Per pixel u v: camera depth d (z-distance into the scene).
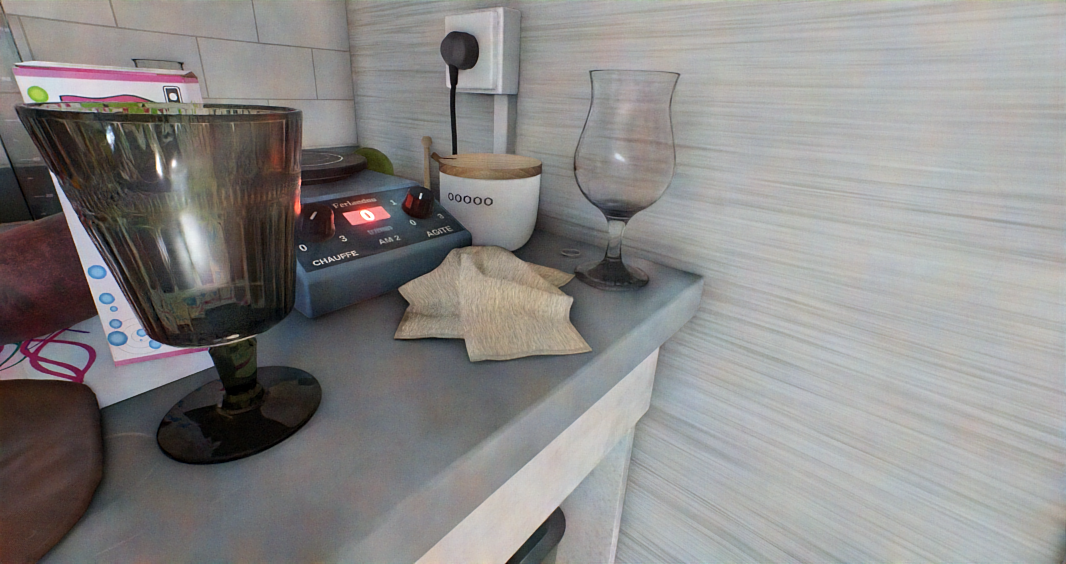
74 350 0.279
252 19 0.624
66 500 0.179
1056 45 0.266
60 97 0.218
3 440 0.207
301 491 0.189
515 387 0.260
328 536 0.171
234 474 0.196
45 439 0.209
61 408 0.226
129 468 0.198
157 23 0.554
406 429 0.225
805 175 0.359
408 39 0.635
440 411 0.238
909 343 0.341
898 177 0.322
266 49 0.646
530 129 0.531
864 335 0.359
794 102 0.352
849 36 0.322
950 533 0.355
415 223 0.393
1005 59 0.279
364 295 0.340
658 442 0.516
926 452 0.351
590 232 0.509
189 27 0.577
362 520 0.177
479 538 0.287
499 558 0.315
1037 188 0.283
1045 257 0.288
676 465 0.507
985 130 0.291
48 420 0.219
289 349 0.288
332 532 0.172
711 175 0.407
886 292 0.343
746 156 0.384
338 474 0.198
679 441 0.497
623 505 0.576
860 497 0.390
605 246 0.501
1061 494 0.310
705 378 0.458
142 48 0.550
